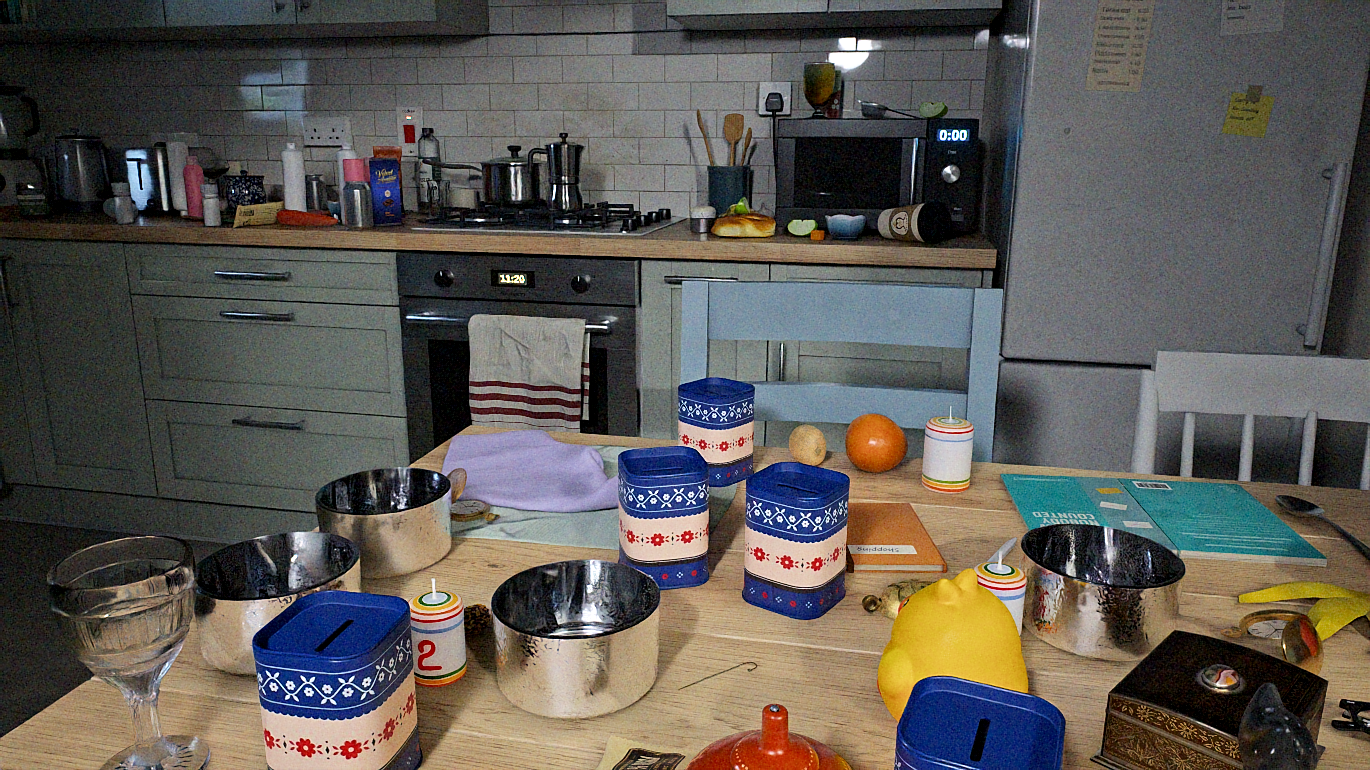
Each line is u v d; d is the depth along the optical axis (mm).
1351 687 675
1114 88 1823
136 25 2588
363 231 2281
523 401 2209
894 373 2126
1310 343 1801
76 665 2074
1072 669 696
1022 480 1068
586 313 2196
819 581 763
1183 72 1793
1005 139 2149
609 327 2148
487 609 746
